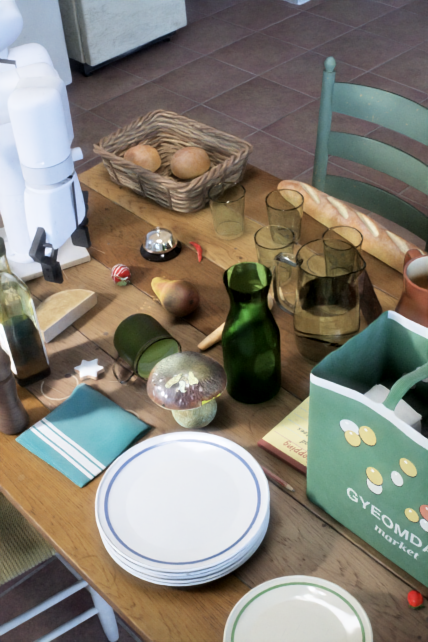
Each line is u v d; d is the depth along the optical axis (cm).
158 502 125.4
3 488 135.9
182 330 160.1
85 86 411.2
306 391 145.3
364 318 157.4
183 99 390.4
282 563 120.2
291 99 380.8
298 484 130.7
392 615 111.6
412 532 109.3
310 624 108.4
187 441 132.7
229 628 108.5
